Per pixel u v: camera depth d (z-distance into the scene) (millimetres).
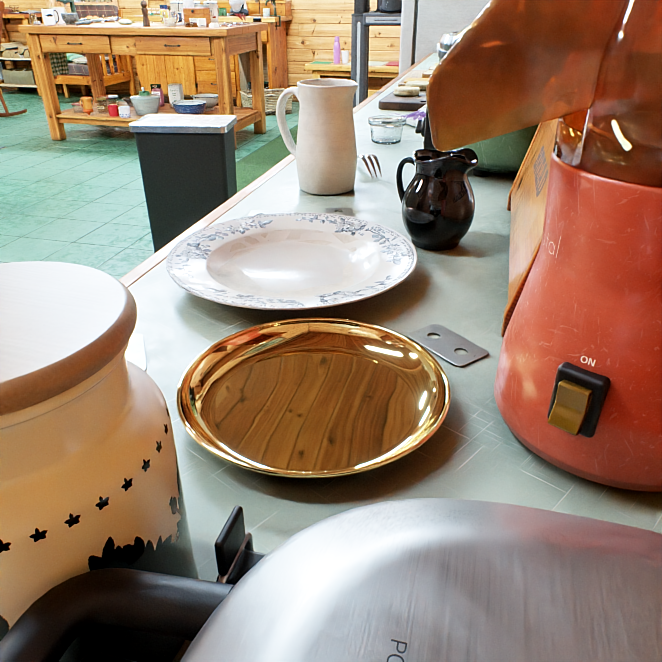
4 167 4486
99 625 185
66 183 4113
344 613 157
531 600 159
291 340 475
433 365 424
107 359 188
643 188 267
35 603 180
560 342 321
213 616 171
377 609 157
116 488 198
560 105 612
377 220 737
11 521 180
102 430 202
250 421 392
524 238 528
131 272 602
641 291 288
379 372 442
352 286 535
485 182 881
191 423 376
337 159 798
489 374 442
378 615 156
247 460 359
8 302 208
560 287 319
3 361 175
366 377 436
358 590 163
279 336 474
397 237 622
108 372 196
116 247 3088
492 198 814
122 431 208
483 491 339
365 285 531
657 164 271
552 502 331
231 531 206
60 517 186
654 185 266
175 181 2736
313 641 150
